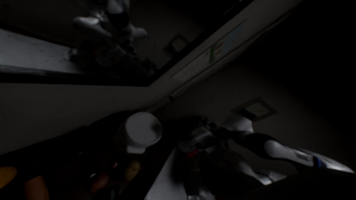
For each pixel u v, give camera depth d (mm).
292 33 881
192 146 383
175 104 1869
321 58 879
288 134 1353
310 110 1242
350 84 884
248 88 1432
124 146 354
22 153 258
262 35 703
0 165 227
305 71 1106
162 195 405
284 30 909
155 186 413
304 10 702
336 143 1206
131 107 541
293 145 1352
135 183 695
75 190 269
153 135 424
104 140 414
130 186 664
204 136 370
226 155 526
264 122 1427
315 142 1270
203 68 664
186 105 1797
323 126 1223
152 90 466
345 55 744
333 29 676
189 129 1405
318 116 1225
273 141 293
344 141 1180
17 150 269
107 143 413
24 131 210
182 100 1809
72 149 328
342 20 615
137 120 429
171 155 605
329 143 1227
